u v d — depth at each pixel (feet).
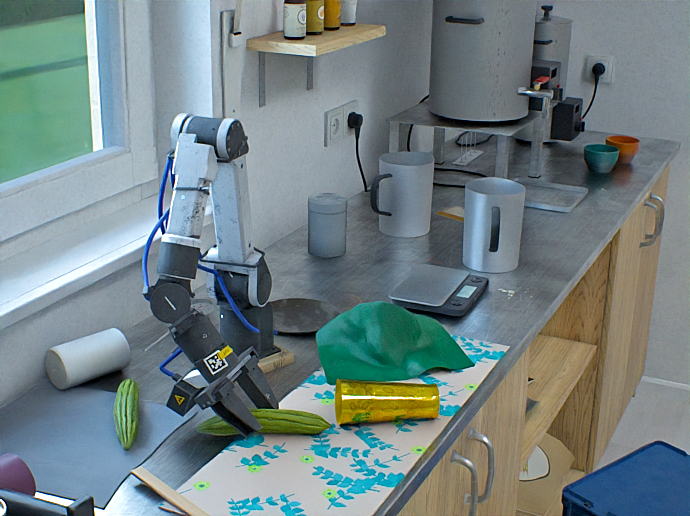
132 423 5.018
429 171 7.826
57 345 5.795
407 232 7.915
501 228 7.149
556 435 9.779
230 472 4.797
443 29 8.616
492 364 5.902
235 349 5.752
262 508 4.532
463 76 8.603
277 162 7.726
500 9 8.385
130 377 5.688
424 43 9.937
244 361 5.174
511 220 7.152
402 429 5.198
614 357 9.787
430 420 5.288
